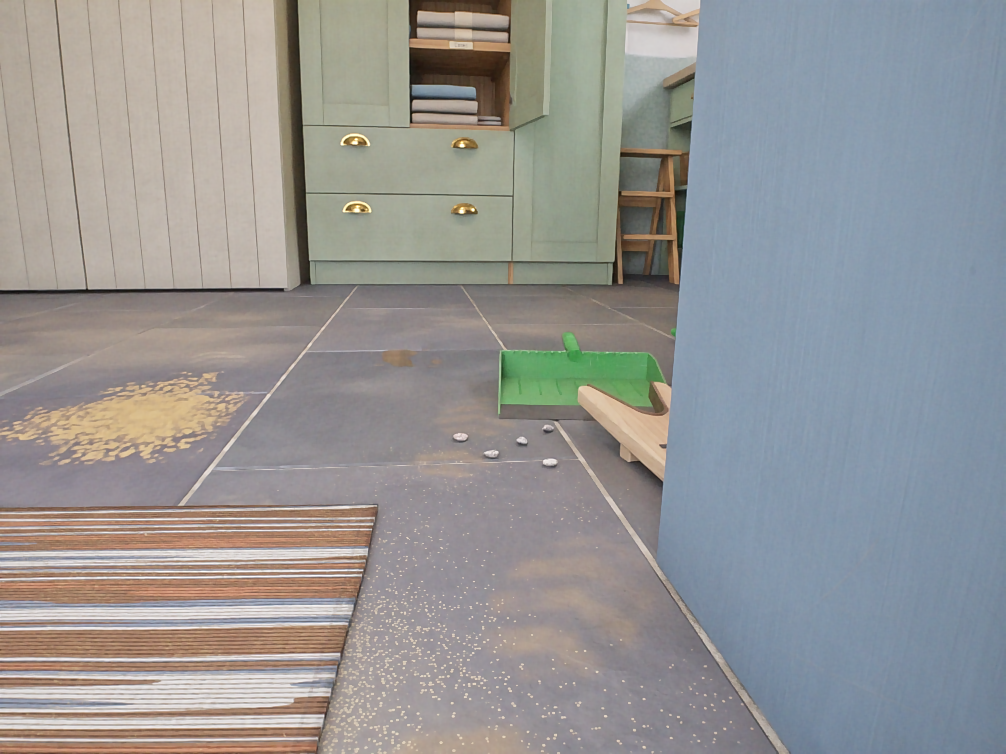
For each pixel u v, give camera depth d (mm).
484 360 1175
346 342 1324
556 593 446
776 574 320
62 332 1395
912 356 228
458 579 461
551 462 671
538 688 353
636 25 2847
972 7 196
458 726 325
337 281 2441
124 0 1915
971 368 202
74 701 324
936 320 217
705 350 397
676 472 445
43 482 608
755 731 323
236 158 2073
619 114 2403
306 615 405
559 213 2472
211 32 1971
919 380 225
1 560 456
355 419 823
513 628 406
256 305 1851
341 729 321
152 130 2017
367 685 353
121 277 2113
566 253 2506
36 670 345
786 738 310
